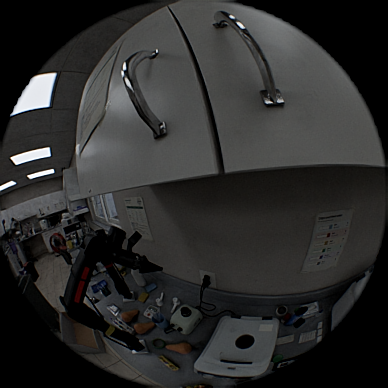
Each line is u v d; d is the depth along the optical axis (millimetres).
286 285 322
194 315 367
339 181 178
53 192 2580
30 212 1397
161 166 86
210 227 453
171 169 82
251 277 405
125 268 992
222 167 78
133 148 98
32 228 1322
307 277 266
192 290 583
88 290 586
